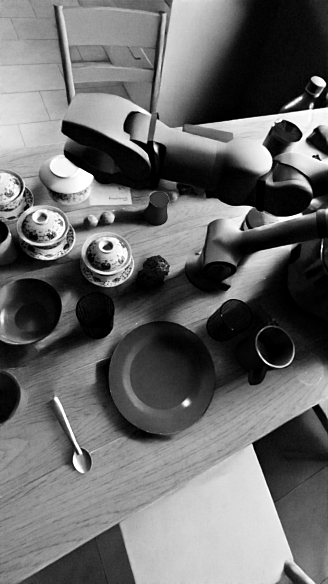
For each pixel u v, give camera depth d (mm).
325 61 1251
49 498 436
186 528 686
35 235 533
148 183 383
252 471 765
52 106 1835
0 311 518
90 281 571
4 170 592
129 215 686
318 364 616
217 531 696
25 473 443
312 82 562
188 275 636
